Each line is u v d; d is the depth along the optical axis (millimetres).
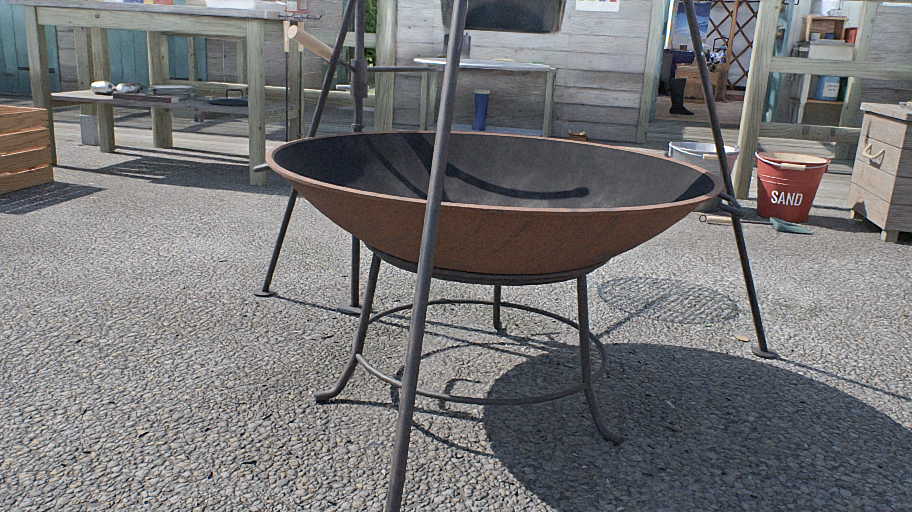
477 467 1244
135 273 2090
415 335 889
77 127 4707
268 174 3574
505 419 1405
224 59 5911
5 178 2911
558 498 1172
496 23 1240
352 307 1902
